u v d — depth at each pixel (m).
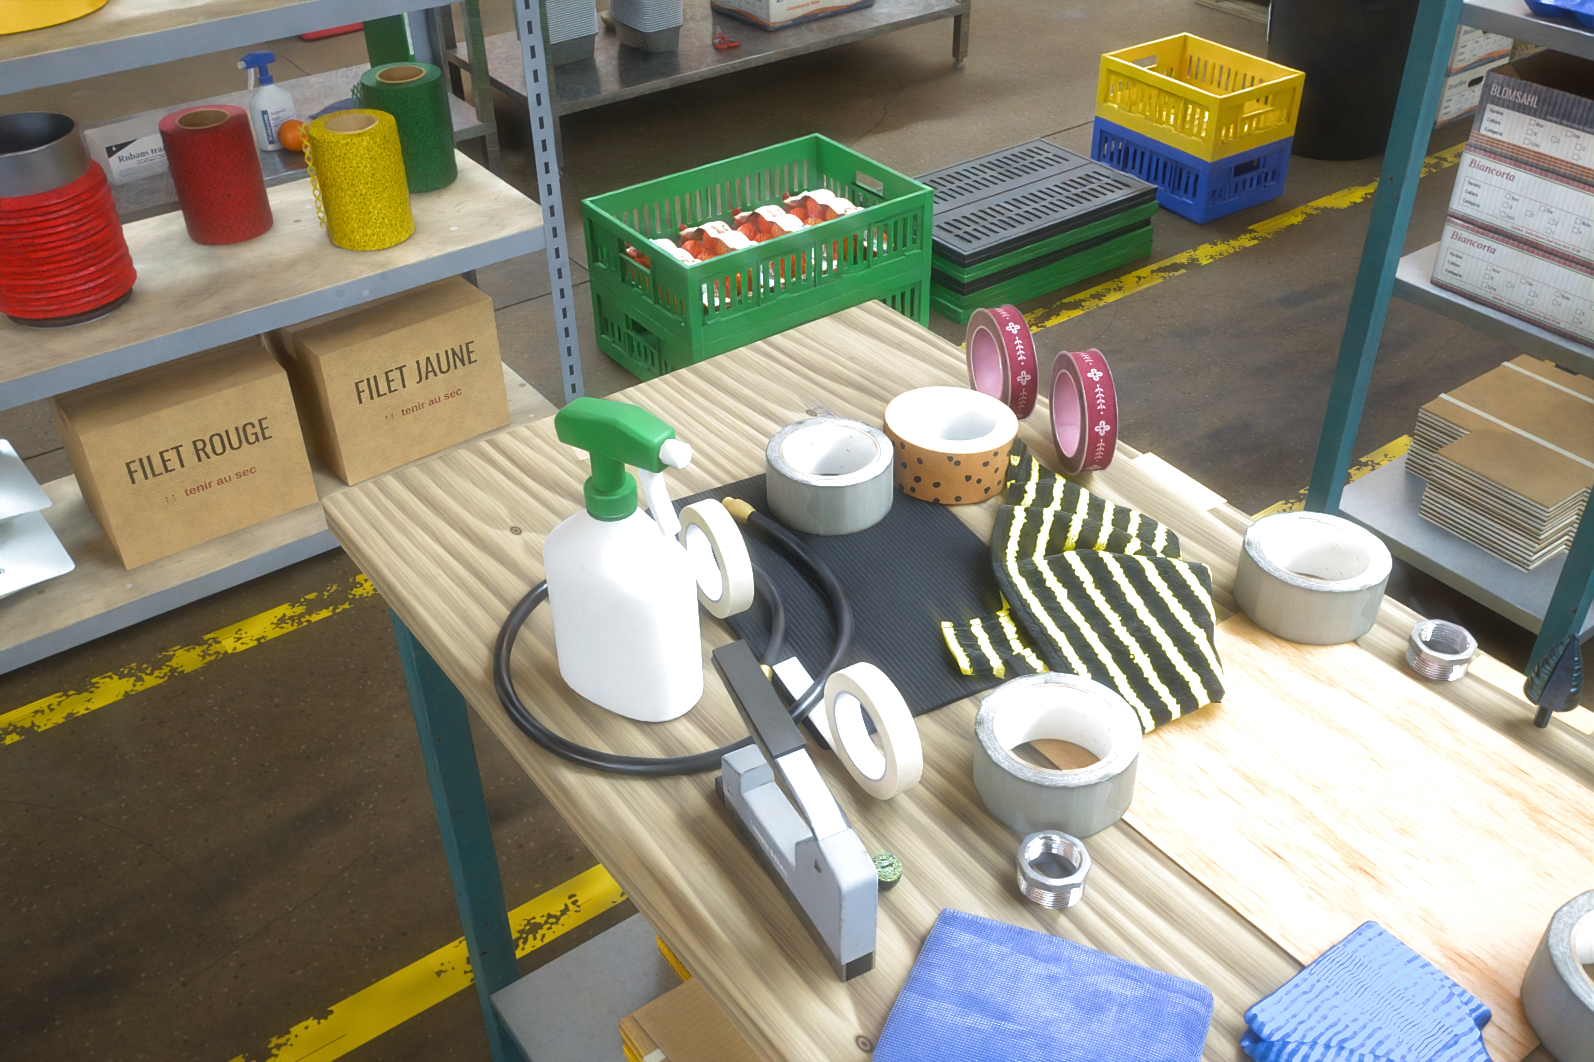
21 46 1.920
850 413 1.336
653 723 1.011
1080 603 1.065
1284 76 3.630
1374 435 2.867
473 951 1.564
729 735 1.000
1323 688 1.027
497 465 1.275
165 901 1.974
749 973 0.842
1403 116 2.033
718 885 0.895
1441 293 2.137
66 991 1.859
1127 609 1.052
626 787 0.962
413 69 2.549
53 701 2.299
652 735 1.001
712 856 0.913
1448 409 2.436
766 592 1.101
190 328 2.187
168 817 2.098
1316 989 0.809
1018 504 1.184
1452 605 2.441
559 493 1.239
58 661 2.378
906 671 1.043
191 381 2.383
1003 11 5.105
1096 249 3.412
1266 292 3.363
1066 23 4.987
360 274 2.321
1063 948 0.841
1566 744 0.981
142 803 2.121
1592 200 1.923
